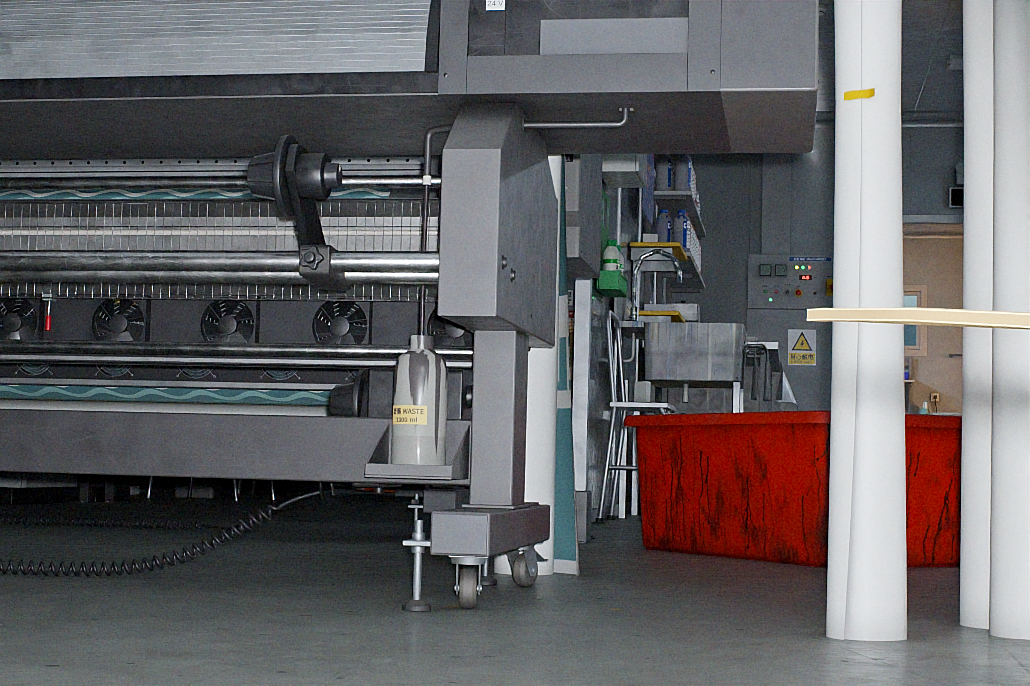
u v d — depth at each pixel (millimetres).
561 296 3425
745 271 12282
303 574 3134
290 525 5391
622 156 6528
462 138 2470
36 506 6490
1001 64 2315
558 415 3417
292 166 2405
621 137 2818
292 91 2569
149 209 3270
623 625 2296
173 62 2593
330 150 3007
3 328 3384
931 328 17775
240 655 1827
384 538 4675
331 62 2548
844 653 2005
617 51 2499
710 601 2749
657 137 2810
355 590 2786
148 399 4635
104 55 2616
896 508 2189
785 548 3911
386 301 3143
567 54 2495
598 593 2863
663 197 8493
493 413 2669
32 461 2829
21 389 4654
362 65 2539
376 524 5678
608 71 2482
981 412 2401
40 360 3285
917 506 3891
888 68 2233
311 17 2577
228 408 4639
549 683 1665
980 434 2399
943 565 3942
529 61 2504
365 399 2894
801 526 3857
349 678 1662
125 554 3587
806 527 3841
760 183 12314
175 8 2627
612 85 2479
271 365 3239
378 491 2913
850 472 2187
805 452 3844
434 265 2459
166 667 1703
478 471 2666
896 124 2236
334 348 3093
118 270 2557
